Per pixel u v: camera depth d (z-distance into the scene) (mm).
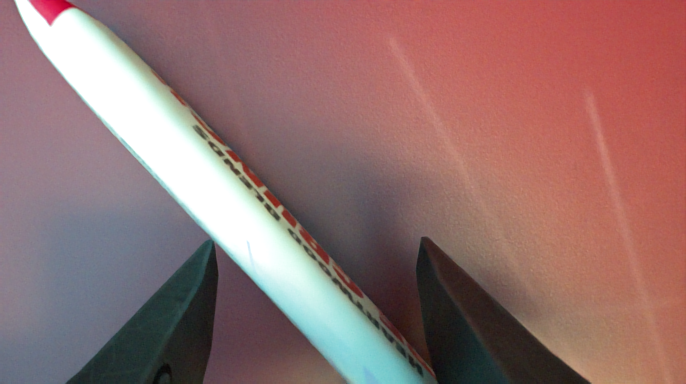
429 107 135
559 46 141
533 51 139
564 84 140
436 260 99
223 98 128
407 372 91
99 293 123
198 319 90
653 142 144
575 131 140
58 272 121
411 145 134
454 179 135
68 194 122
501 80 138
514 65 139
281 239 88
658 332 142
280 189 129
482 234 136
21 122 121
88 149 123
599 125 142
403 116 134
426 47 135
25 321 120
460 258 135
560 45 141
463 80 136
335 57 132
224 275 127
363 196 132
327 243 130
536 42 140
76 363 121
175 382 81
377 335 91
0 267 120
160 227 125
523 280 137
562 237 139
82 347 122
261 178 129
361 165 132
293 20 131
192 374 89
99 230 123
